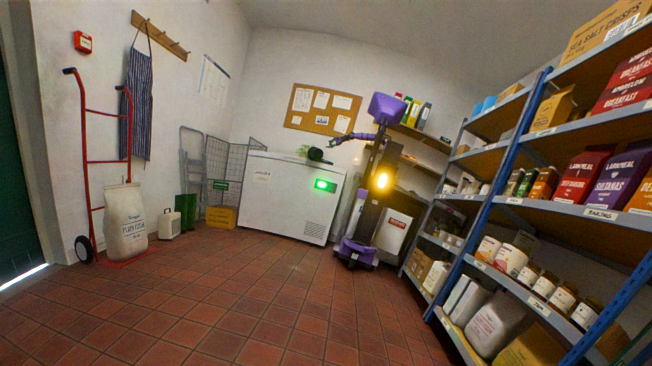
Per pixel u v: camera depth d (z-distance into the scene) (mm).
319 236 2105
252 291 1112
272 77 1373
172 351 687
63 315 656
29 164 478
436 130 1486
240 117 1745
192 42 677
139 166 1120
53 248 877
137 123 824
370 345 1004
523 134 497
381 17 616
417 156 1762
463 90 1060
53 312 650
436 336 1317
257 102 1605
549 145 424
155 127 1015
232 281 1151
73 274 893
